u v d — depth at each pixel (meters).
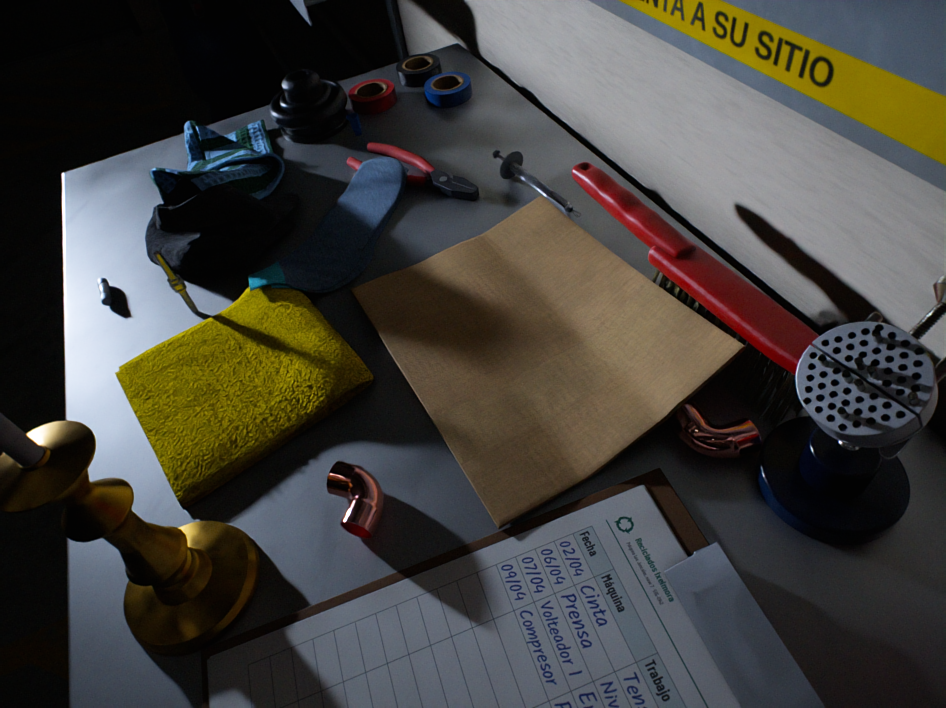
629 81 0.603
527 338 0.520
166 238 0.652
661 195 0.632
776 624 0.360
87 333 0.602
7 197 2.617
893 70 0.345
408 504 0.439
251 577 0.410
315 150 0.777
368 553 0.419
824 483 0.384
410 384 0.500
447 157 0.730
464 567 0.400
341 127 0.800
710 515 0.407
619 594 0.377
